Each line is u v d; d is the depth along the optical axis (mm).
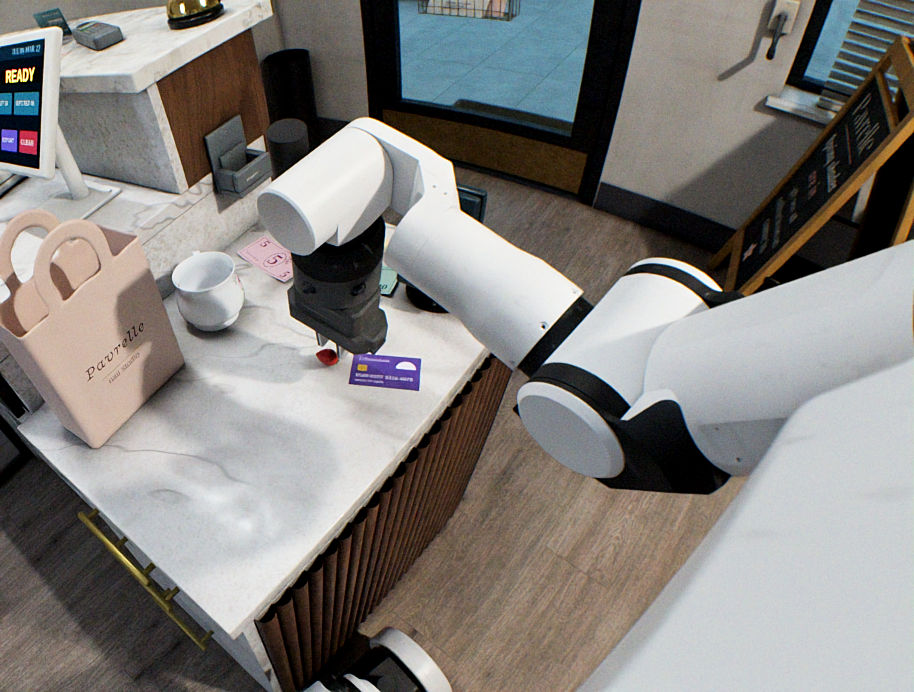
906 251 76
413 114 1808
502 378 684
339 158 350
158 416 697
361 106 1964
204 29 584
